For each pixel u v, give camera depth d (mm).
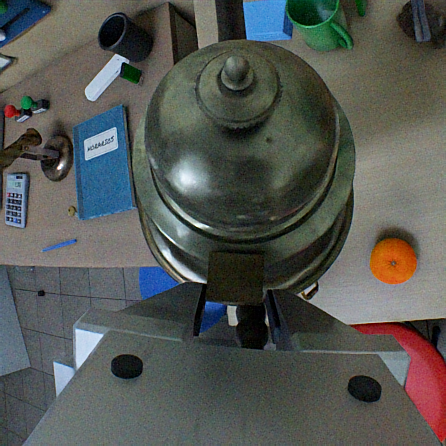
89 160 761
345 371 60
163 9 753
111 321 85
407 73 470
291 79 99
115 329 81
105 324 83
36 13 708
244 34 235
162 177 103
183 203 101
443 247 406
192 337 107
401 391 53
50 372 1774
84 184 757
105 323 83
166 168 101
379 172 471
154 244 217
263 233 115
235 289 116
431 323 933
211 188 95
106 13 771
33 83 982
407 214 440
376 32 504
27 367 1854
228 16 215
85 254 745
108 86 799
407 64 472
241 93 81
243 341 114
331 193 121
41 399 1782
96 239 734
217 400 52
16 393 1916
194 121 98
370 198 471
